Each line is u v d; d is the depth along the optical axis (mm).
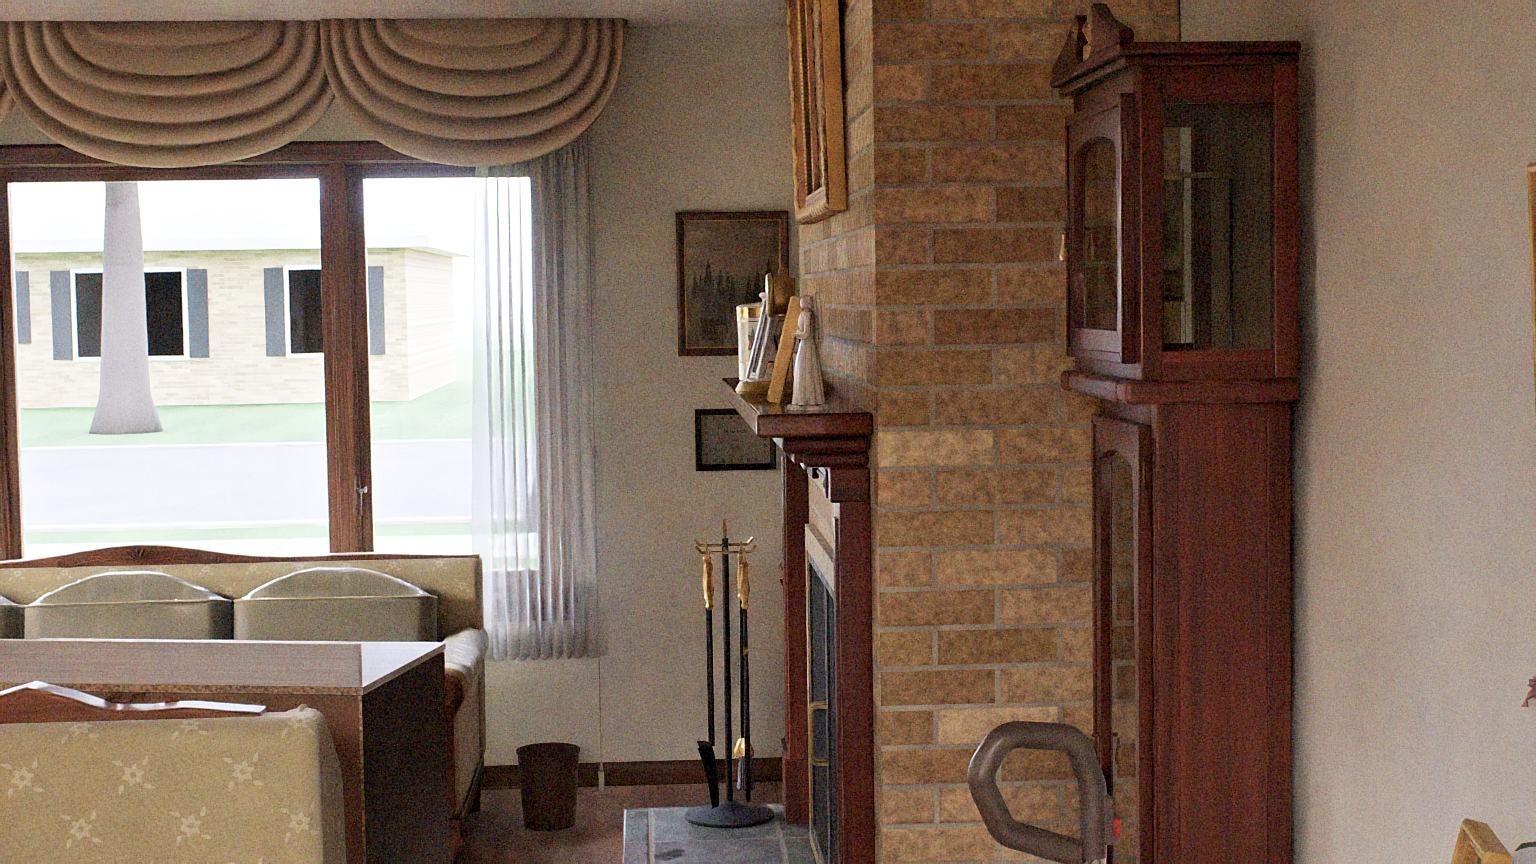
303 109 6367
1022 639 3535
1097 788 2312
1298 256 2889
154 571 6298
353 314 6791
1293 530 2935
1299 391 2896
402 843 4074
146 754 2691
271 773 2705
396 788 4042
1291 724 2962
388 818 3996
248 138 6347
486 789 6742
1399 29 2488
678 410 6727
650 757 6791
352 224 6779
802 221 4589
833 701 4285
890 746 3533
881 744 3532
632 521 6740
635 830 5023
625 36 6644
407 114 6335
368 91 6329
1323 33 2765
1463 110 2299
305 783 2710
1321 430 2805
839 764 3666
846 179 3936
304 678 3872
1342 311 2711
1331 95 2738
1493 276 2227
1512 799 2204
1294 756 2951
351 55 6320
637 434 6724
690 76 6664
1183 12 3473
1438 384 2388
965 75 3470
